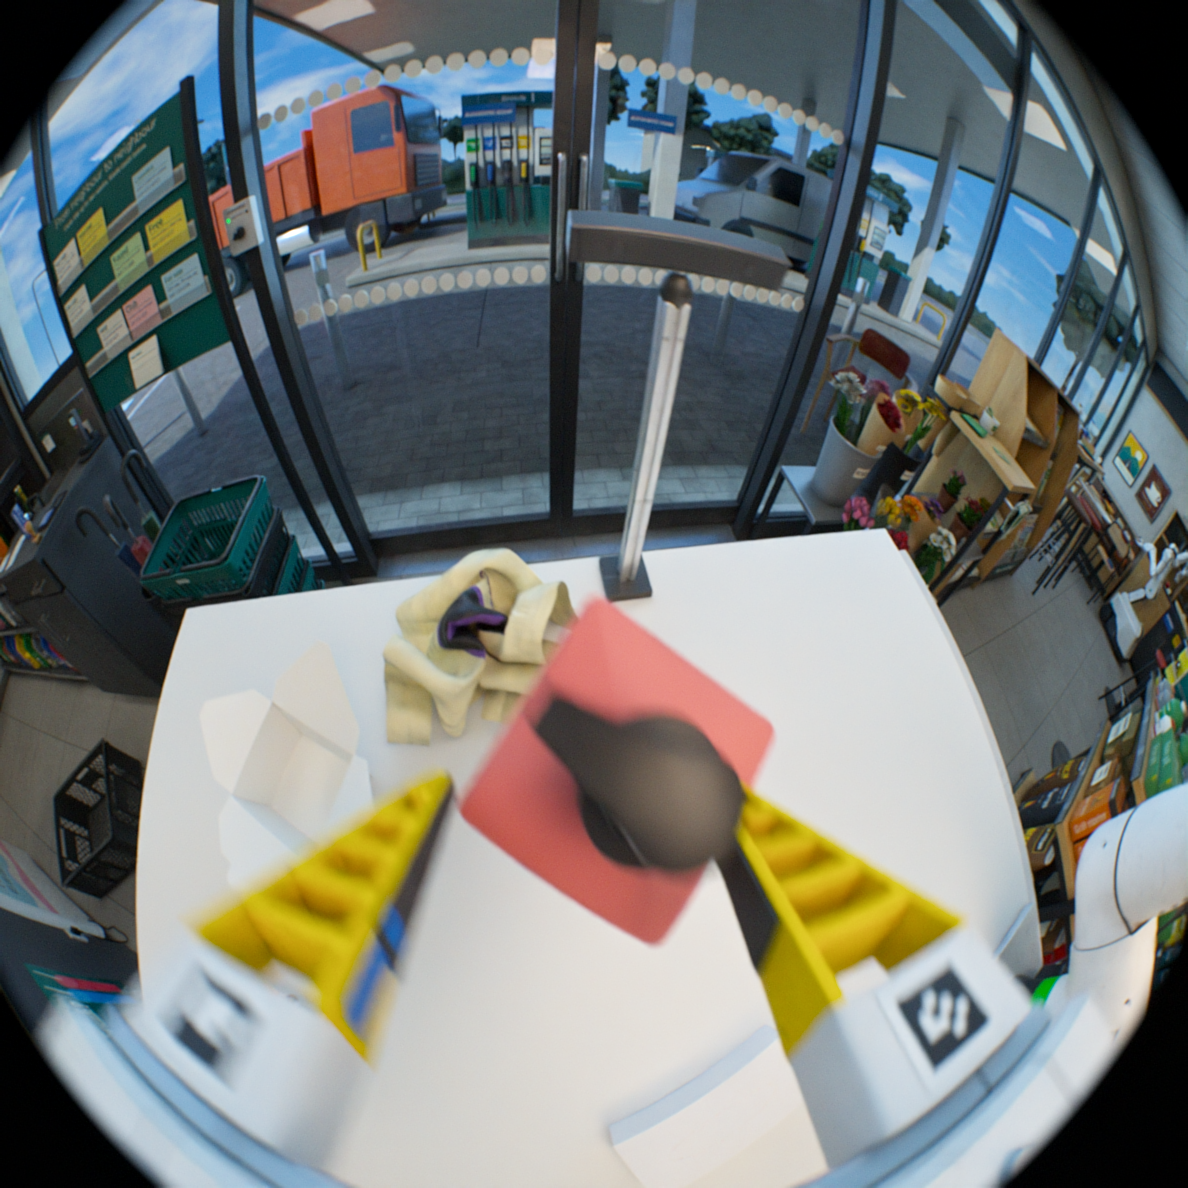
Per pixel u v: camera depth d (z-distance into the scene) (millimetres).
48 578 392
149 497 822
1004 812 298
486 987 248
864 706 416
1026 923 173
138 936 148
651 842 53
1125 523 1390
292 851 243
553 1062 207
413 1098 163
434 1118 153
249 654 409
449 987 243
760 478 1449
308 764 346
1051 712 1127
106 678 794
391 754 367
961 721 392
